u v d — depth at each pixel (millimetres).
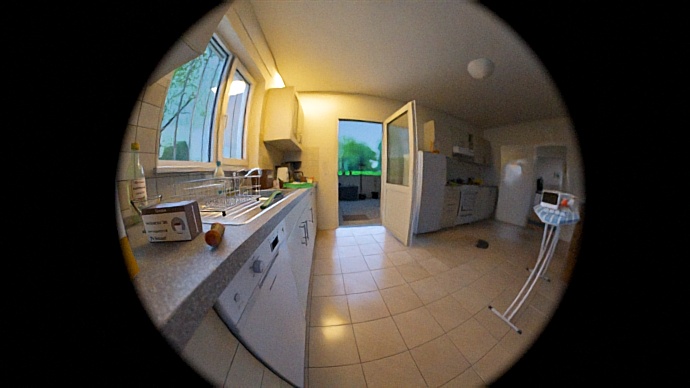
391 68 1469
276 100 1304
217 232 176
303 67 1431
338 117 2294
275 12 492
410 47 1009
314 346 566
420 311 811
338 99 2230
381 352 530
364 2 498
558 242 856
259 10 412
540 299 376
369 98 2314
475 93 1517
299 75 1603
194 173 484
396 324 731
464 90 1556
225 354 90
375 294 1055
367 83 1914
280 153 2040
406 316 789
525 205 1846
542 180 3069
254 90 1101
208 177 602
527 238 1394
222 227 212
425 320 718
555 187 2468
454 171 2901
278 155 1952
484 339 396
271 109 1315
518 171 1975
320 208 2517
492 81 1059
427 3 390
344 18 689
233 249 179
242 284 203
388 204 2463
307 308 880
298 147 1984
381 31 839
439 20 531
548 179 2838
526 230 1682
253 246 244
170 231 139
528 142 1634
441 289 996
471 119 2532
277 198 621
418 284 1121
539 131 1275
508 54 493
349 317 821
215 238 170
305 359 467
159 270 72
